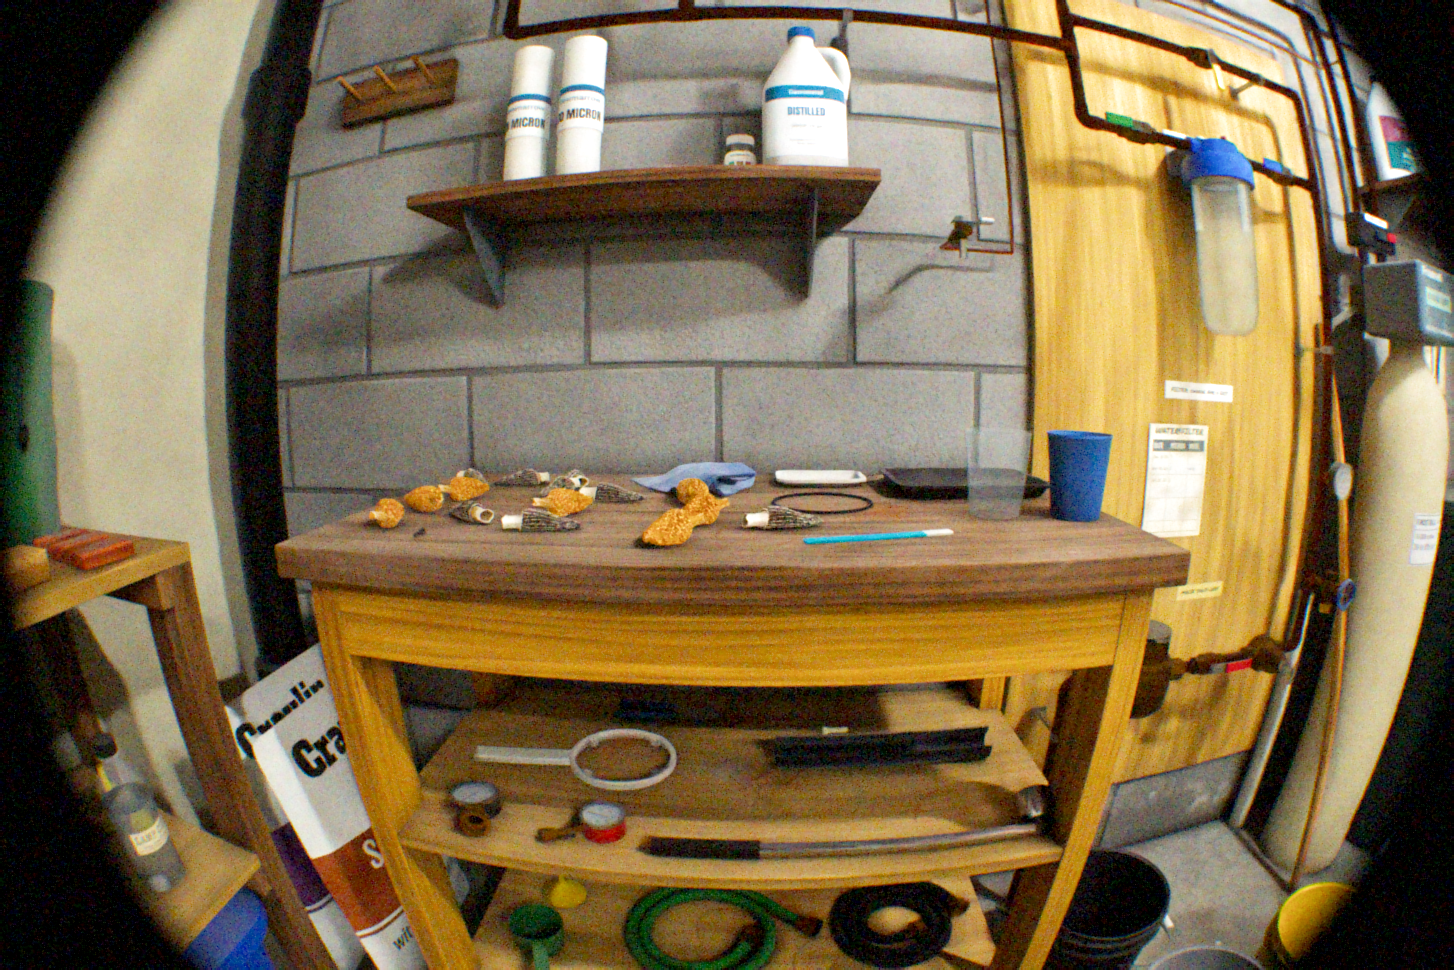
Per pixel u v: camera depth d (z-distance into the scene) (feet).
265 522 2.994
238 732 2.347
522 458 3.410
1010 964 2.202
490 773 2.620
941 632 1.878
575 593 1.786
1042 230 3.106
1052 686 3.455
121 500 2.326
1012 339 3.256
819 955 2.763
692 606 1.884
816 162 2.649
